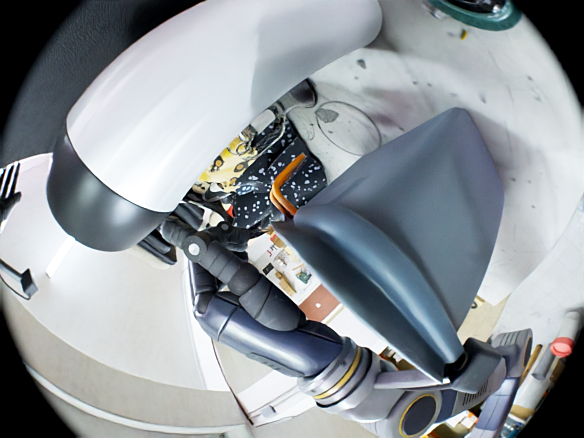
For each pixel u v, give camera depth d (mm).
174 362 1333
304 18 50
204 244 103
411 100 113
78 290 856
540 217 58
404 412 78
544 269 418
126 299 1420
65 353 257
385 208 64
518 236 90
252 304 104
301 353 101
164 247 557
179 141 54
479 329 811
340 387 97
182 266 3053
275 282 5425
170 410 608
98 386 322
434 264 60
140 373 889
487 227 75
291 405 958
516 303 788
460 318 66
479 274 71
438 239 61
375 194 73
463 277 67
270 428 994
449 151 67
